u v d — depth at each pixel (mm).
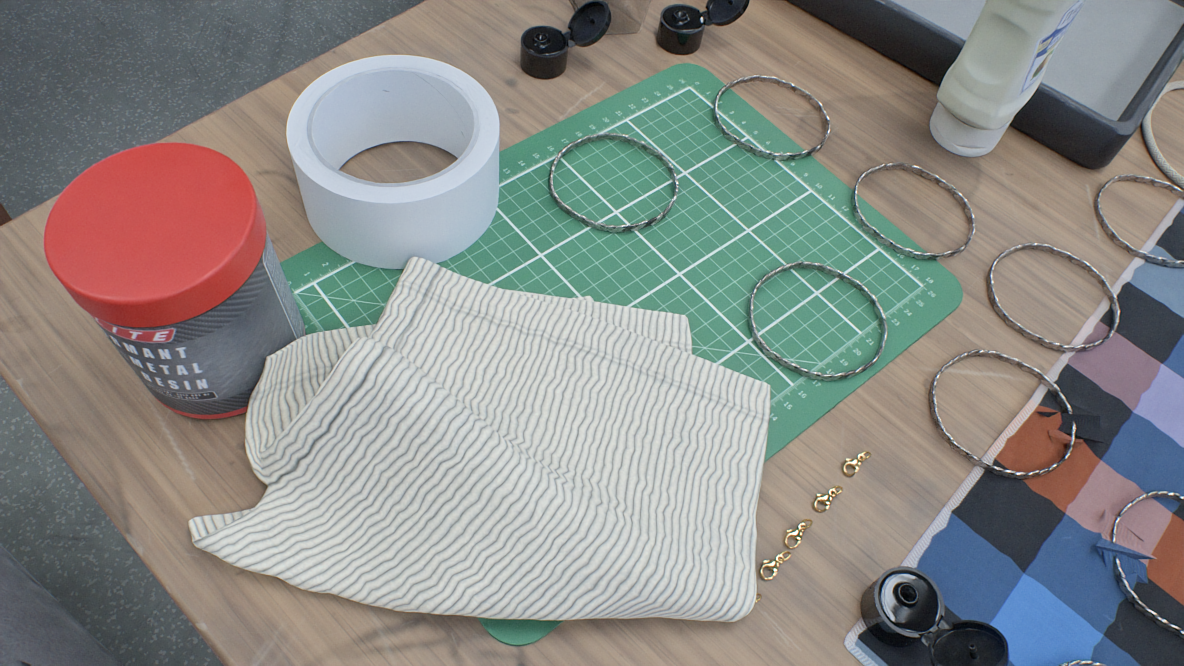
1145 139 535
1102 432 416
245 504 363
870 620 351
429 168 474
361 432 332
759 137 506
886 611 342
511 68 523
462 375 389
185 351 332
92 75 1688
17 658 696
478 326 407
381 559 336
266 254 341
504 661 338
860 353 429
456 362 393
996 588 370
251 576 347
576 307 421
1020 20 418
